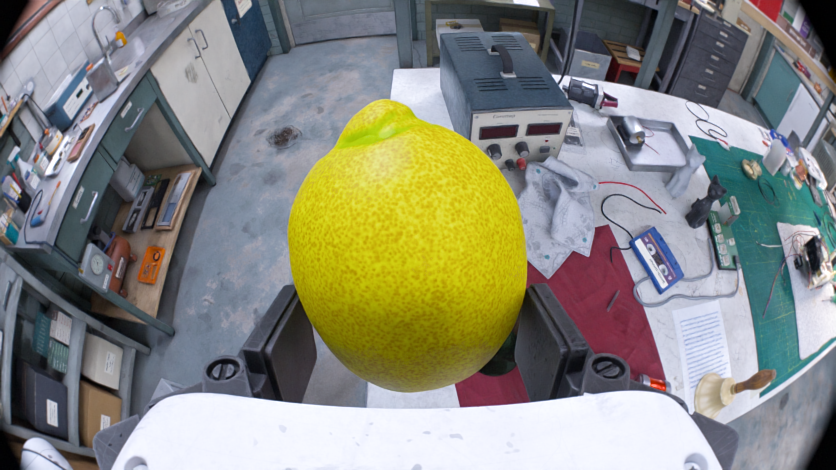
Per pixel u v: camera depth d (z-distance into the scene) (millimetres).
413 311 85
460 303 86
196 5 1237
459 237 83
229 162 1798
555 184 530
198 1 1273
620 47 1855
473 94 482
